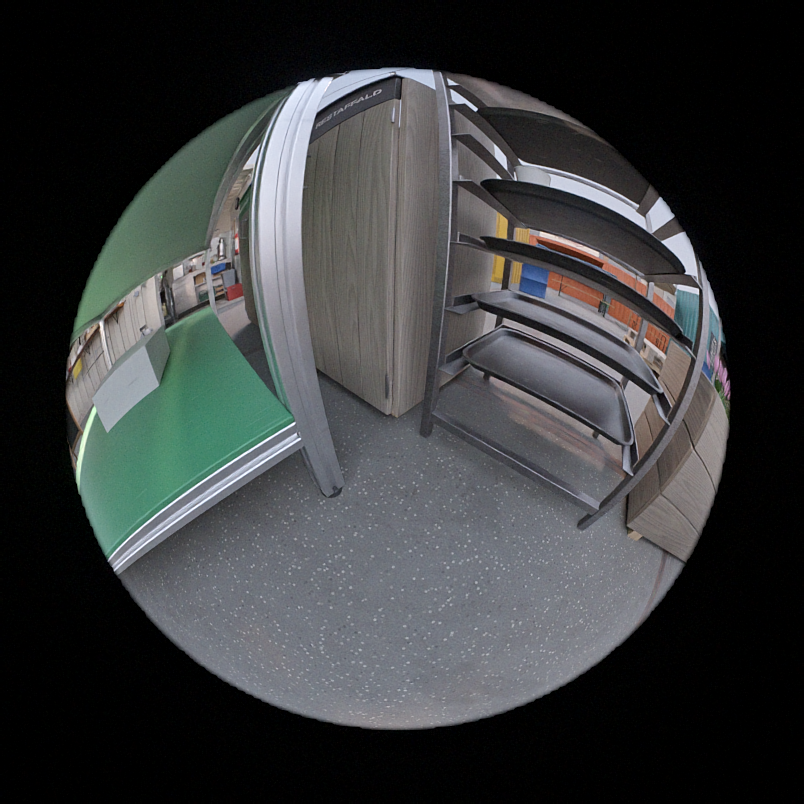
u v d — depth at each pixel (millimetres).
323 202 357
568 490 316
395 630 201
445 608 234
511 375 414
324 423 309
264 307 178
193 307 2898
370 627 204
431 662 138
